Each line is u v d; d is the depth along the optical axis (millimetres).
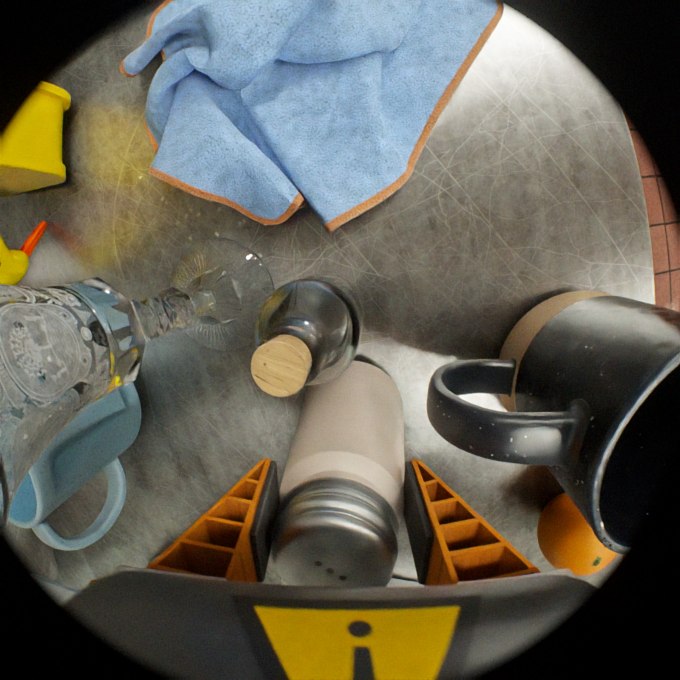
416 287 171
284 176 150
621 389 82
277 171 147
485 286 166
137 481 238
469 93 144
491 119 146
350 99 138
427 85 143
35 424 56
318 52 128
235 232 179
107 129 175
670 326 83
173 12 150
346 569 88
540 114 141
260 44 120
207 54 125
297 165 147
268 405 203
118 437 191
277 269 181
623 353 89
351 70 135
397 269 171
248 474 106
